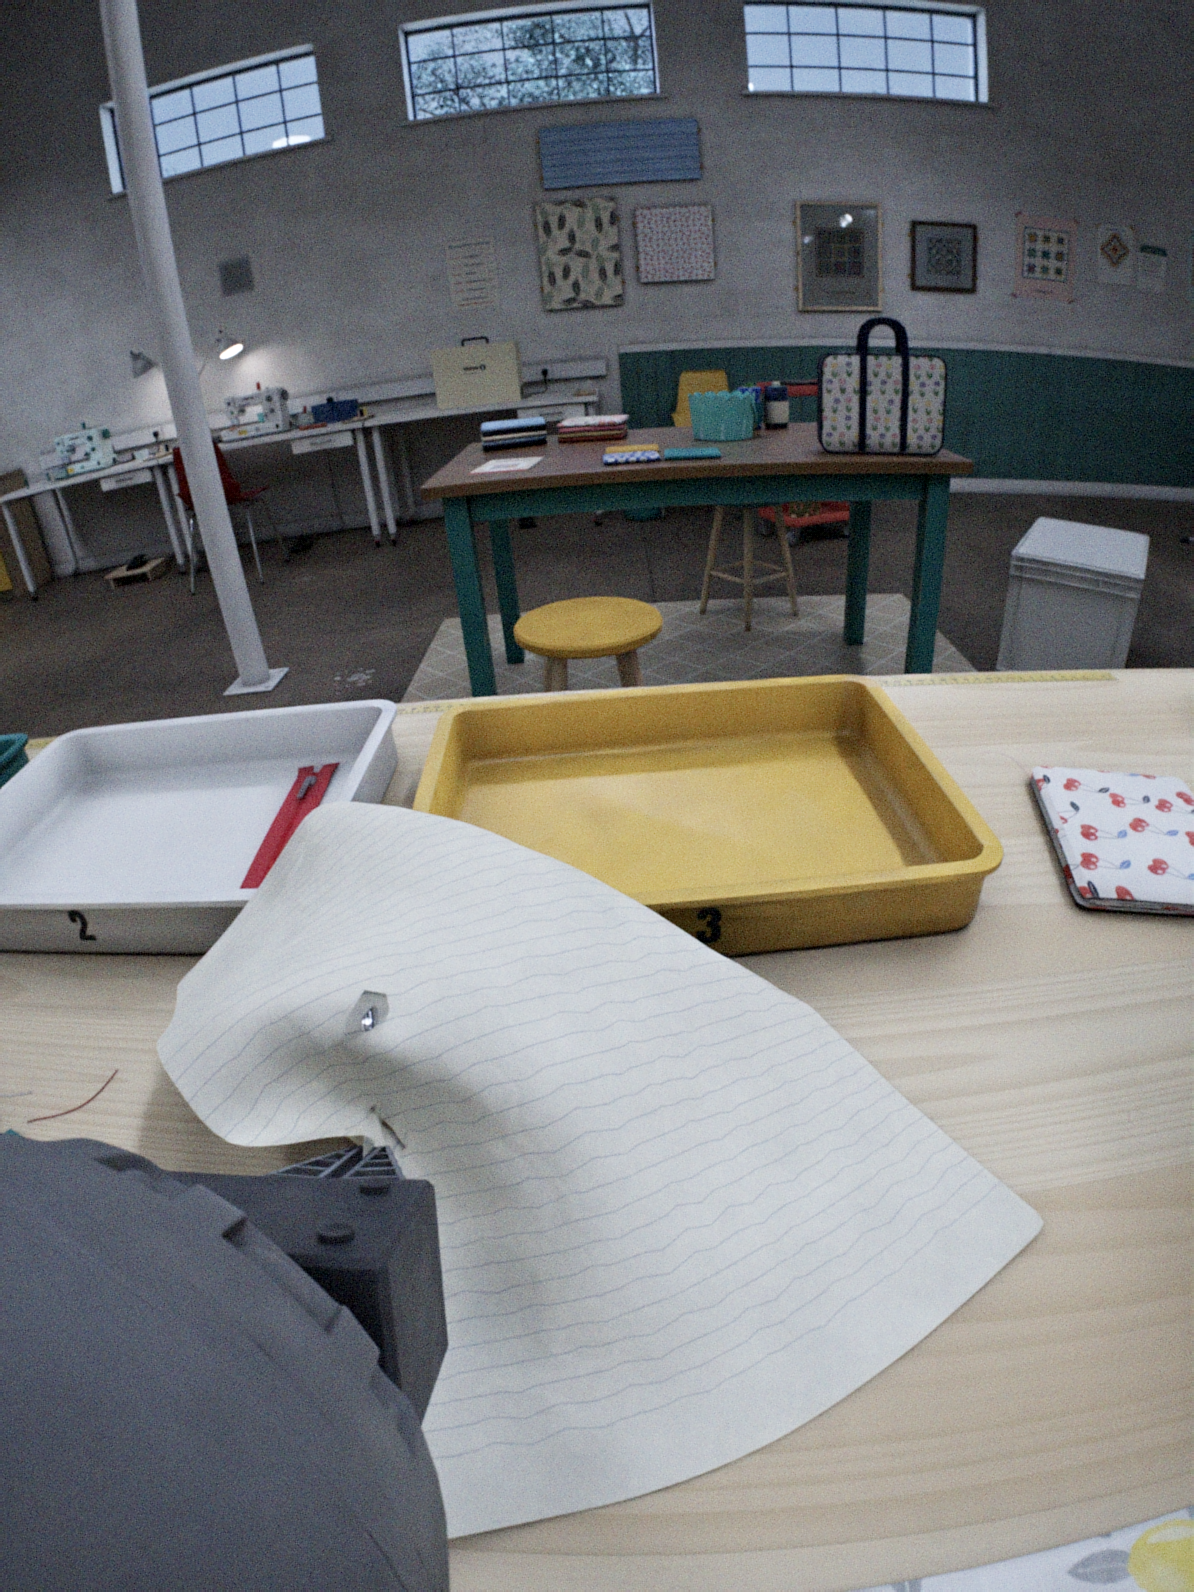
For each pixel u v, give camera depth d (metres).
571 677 2.635
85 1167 0.069
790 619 2.944
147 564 4.662
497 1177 0.233
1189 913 0.358
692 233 4.038
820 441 1.814
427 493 1.810
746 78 3.545
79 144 3.666
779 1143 0.273
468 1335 0.218
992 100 3.470
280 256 4.147
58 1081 0.335
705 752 0.538
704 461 1.790
